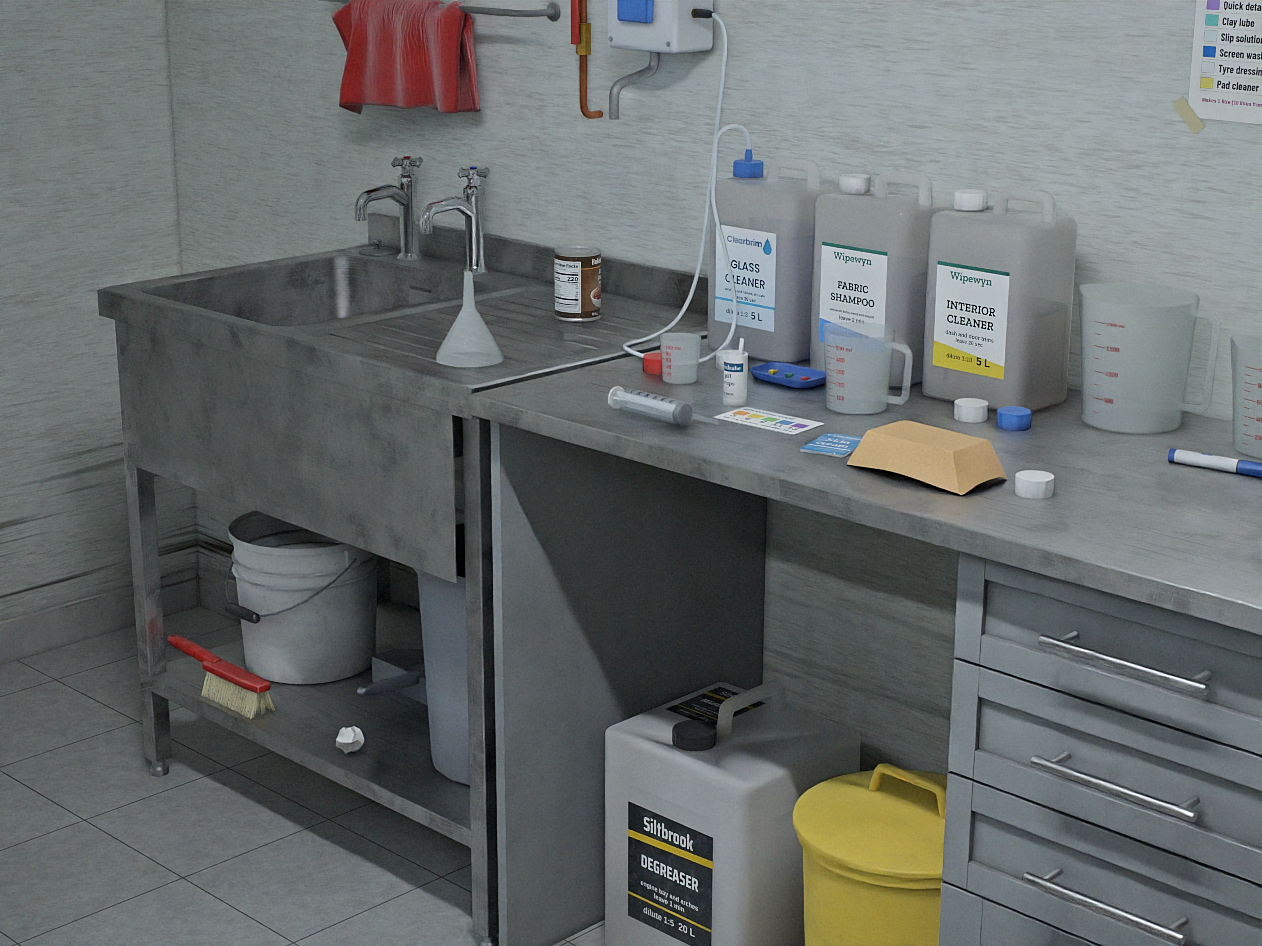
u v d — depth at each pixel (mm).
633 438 2624
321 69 3915
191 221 4327
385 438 3028
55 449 4261
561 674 3061
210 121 4204
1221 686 2148
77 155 4158
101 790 3692
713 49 3217
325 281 3793
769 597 3375
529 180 3573
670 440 2614
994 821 2399
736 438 2624
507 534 2919
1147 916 2274
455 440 3528
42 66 4062
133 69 4210
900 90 2984
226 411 3307
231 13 4079
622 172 3411
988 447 2444
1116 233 2782
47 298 4175
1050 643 2227
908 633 3183
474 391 2863
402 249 3747
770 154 3180
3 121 4026
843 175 2917
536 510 2951
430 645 3228
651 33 3173
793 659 3366
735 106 3210
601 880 3226
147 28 4214
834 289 2901
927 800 2774
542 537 2972
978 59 2879
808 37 3081
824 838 2709
